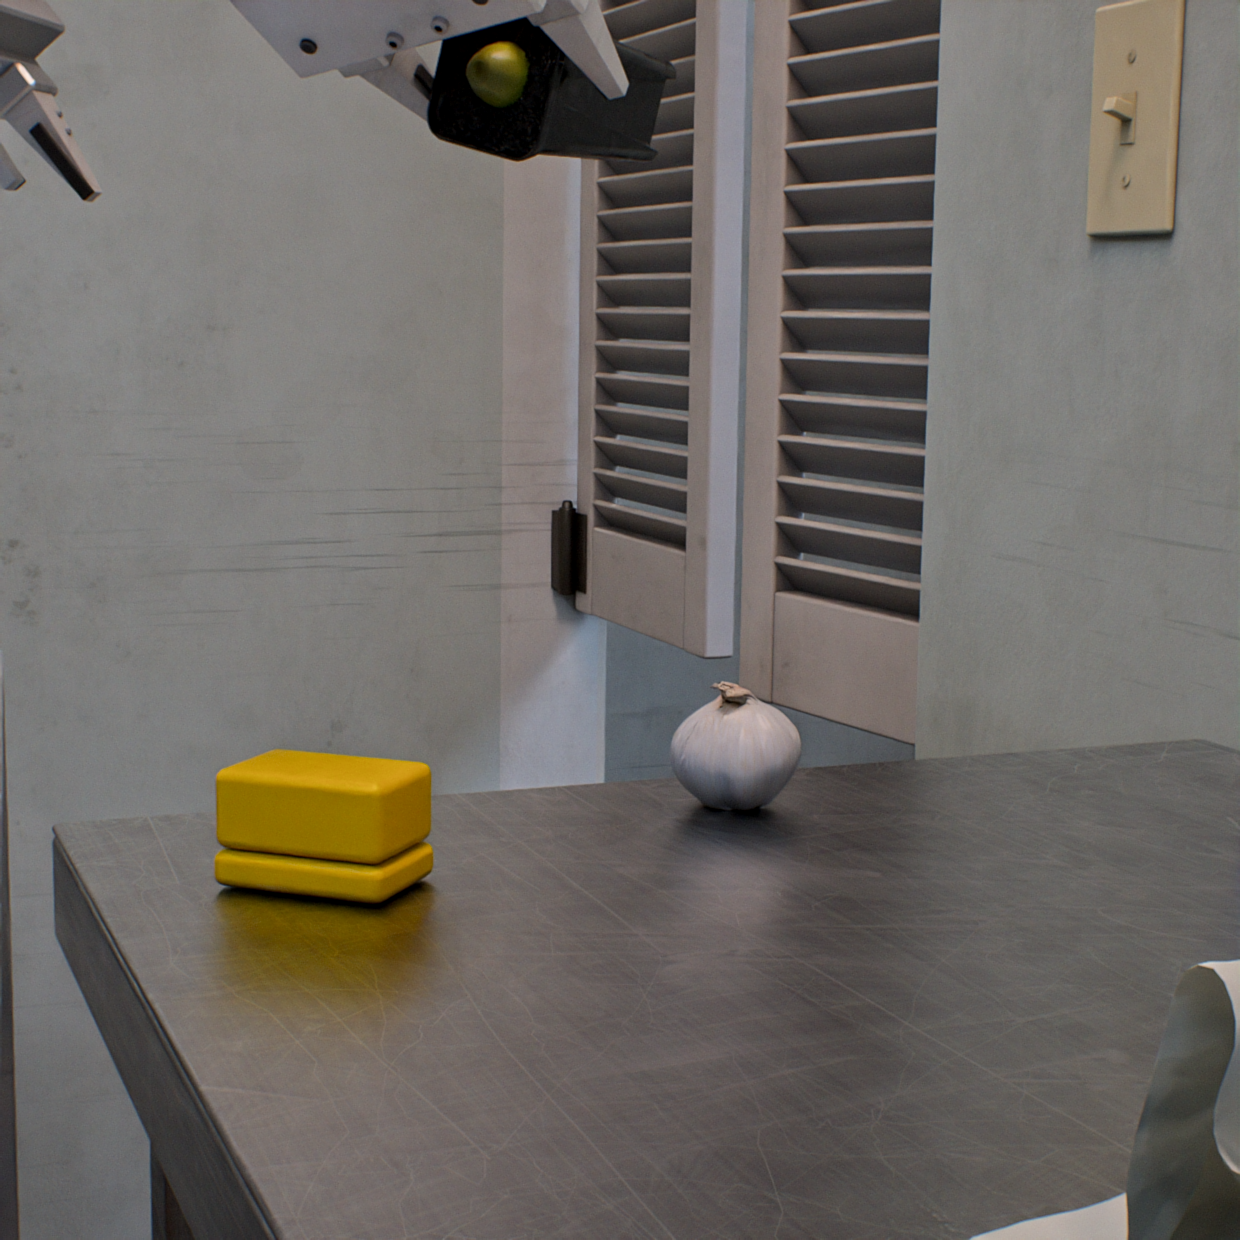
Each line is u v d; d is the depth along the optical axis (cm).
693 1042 56.7
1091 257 109.7
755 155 153.9
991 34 117.7
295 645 197.2
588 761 209.8
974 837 79.2
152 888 70.8
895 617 143.2
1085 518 111.1
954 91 121.5
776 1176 48.0
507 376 201.2
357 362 195.6
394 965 62.9
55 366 185.7
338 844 68.9
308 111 190.8
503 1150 49.2
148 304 187.9
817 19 146.9
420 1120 51.0
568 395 203.7
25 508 186.5
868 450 144.5
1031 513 115.9
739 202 171.9
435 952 64.2
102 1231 198.2
